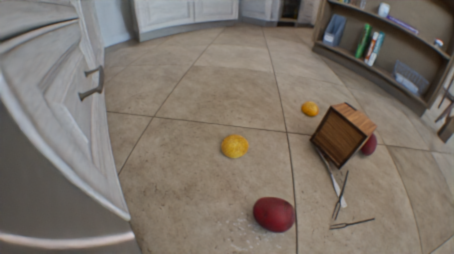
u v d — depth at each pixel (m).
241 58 0.951
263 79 0.753
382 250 0.212
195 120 0.529
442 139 0.467
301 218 0.307
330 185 0.363
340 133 0.355
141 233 0.273
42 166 0.070
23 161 0.050
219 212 0.322
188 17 1.432
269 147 0.455
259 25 2.024
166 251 0.253
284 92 0.676
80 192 0.111
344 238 0.260
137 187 0.350
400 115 0.624
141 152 0.427
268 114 0.562
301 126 0.523
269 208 0.270
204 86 0.687
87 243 0.079
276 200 0.284
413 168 0.370
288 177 0.385
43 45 0.103
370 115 0.596
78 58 0.263
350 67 1.010
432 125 0.587
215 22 1.717
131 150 0.431
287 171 0.398
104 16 1.191
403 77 0.714
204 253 0.258
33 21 0.069
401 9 0.520
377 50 0.748
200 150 0.442
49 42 0.119
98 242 0.094
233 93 0.652
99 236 0.101
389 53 0.772
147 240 0.264
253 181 0.378
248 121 0.532
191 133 0.486
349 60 0.991
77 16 0.265
